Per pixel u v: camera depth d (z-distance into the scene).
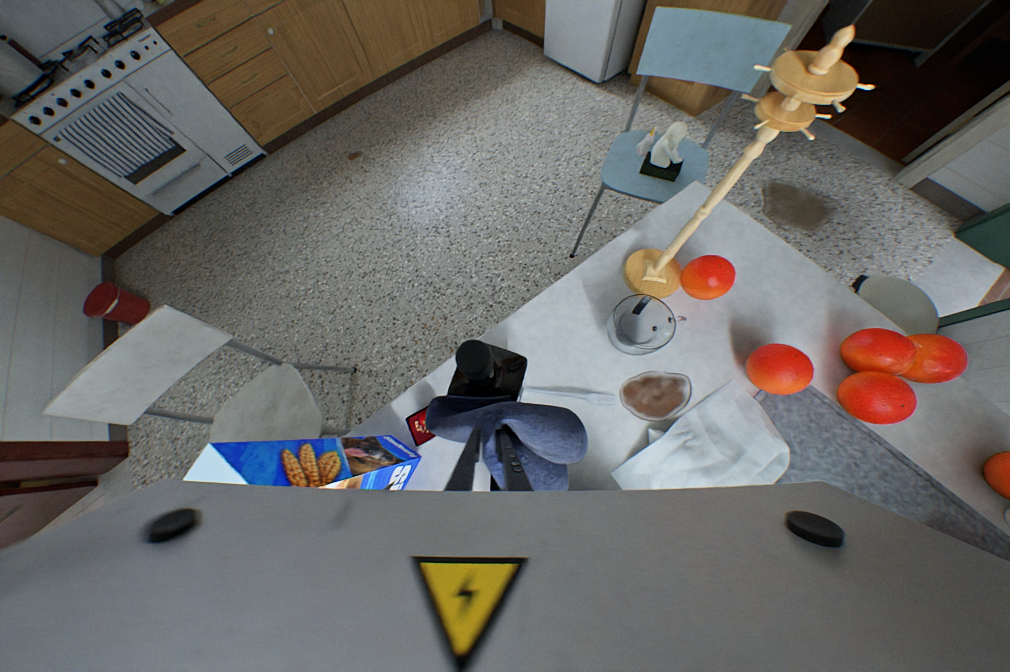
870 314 0.443
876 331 0.379
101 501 1.283
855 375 0.380
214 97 1.637
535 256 1.448
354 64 1.941
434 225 1.610
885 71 1.628
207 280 1.711
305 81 1.848
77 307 1.524
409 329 1.394
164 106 1.525
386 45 1.961
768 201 1.389
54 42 1.338
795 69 0.206
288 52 1.683
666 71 0.862
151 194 1.783
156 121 1.531
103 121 1.366
